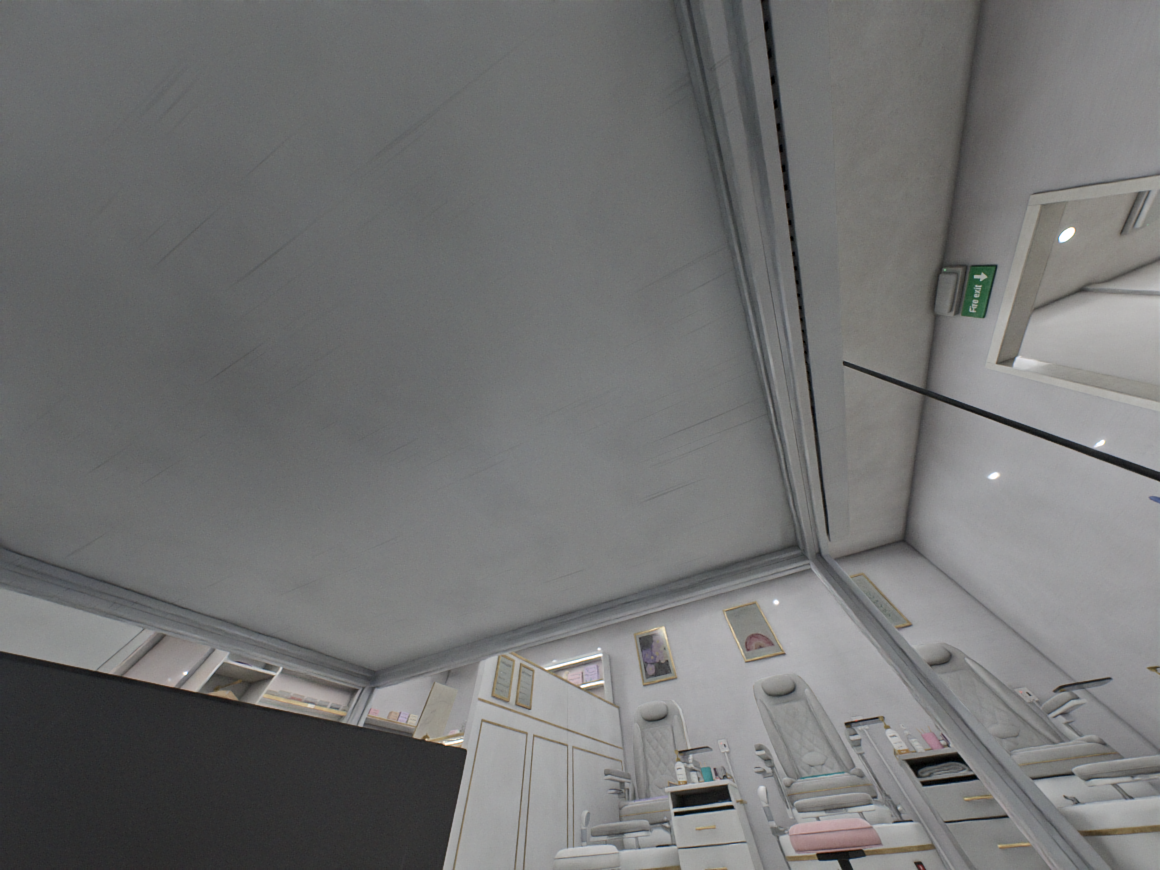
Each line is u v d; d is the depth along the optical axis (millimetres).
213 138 189
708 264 246
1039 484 1952
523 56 177
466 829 1635
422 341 268
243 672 2946
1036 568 2242
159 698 83
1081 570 1964
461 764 144
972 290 1777
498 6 166
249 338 259
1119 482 1591
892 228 1736
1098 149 1184
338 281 238
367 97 183
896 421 2561
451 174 205
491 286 246
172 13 162
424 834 120
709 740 3045
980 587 2845
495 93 185
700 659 3602
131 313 243
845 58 1345
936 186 1634
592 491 390
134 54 169
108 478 335
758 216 205
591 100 189
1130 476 1541
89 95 176
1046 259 1516
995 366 1854
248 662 3145
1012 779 263
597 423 330
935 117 1474
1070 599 2119
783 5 161
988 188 1520
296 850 91
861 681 2894
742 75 171
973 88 1408
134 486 343
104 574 432
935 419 2433
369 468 348
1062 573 2085
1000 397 1921
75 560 411
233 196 205
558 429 331
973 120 1457
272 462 335
